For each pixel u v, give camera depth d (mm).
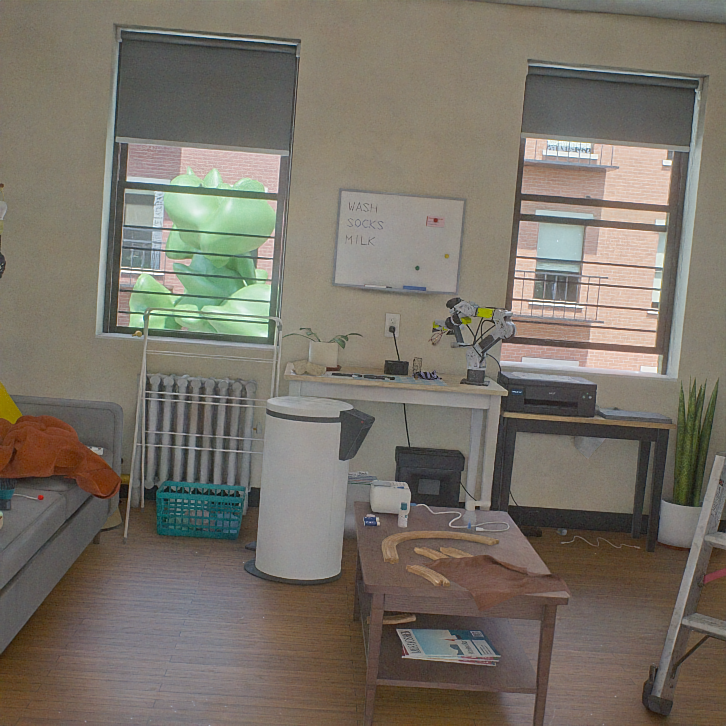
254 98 5447
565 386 5123
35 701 3025
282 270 5499
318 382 4928
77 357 5423
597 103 5504
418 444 5522
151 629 3662
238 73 5435
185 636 3622
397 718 3104
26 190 5336
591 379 5519
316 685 3296
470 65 5350
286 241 5402
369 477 5186
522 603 2987
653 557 5142
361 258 5417
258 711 3077
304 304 5435
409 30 5324
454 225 5416
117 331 5602
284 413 4255
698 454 5384
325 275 5425
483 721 3130
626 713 3267
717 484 3347
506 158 5399
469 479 5456
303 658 3508
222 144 5462
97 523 4311
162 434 5292
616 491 5579
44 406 4495
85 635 3558
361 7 5306
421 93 5355
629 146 5523
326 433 4253
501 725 3112
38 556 3374
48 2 5255
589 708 3284
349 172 5380
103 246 5451
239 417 5360
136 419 4760
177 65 5422
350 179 5384
